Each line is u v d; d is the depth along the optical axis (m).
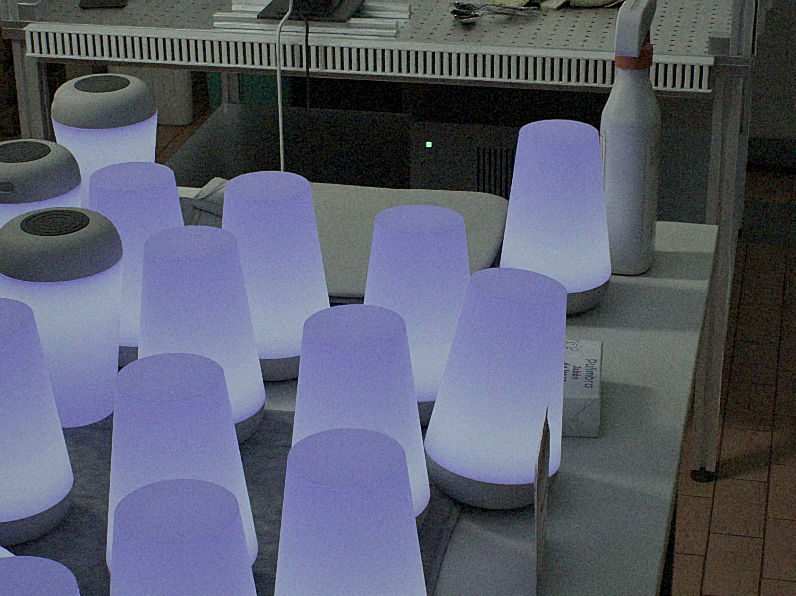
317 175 3.521
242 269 1.515
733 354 3.316
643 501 1.374
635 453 1.441
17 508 1.292
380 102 4.357
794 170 4.159
